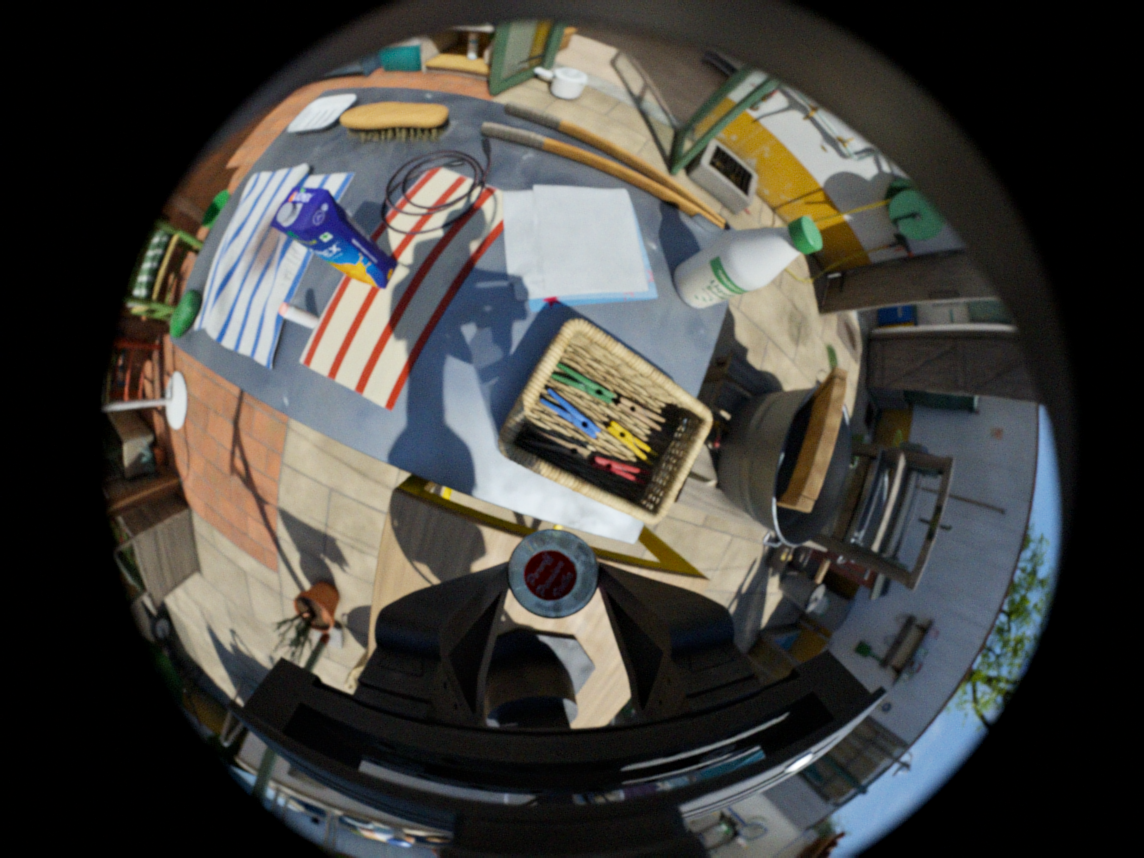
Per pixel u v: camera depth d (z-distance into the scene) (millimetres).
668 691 55
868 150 485
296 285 193
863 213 900
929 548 443
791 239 182
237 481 679
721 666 53
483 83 680
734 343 1379
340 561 926
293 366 214
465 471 303
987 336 689
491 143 234
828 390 458
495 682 270
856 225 1024
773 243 198
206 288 114
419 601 64
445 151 216
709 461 853
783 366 1532
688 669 53
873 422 2186
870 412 2118
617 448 347
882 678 1099
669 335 354
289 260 174
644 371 277
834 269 1525
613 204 292
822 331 1658
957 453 1219
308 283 201
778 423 629
